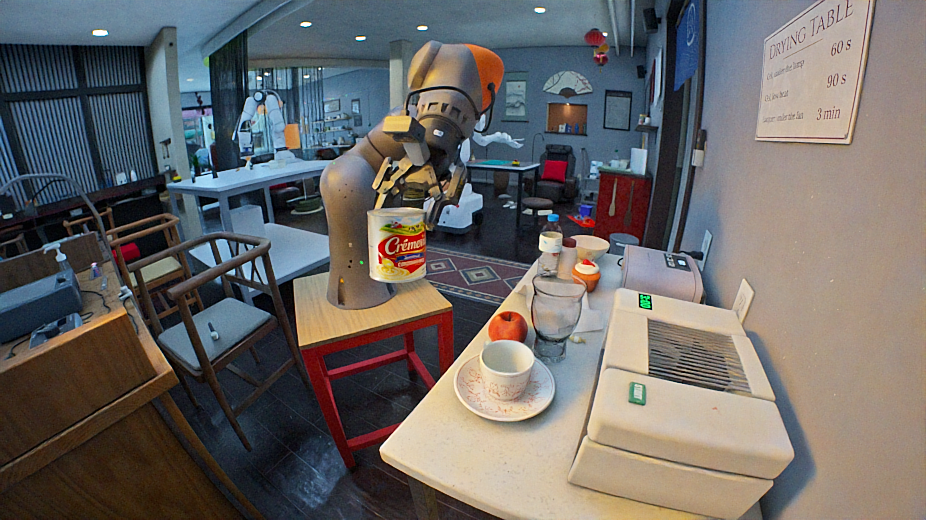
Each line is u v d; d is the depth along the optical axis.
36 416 0.224
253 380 1.127
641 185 2.607
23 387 0.212
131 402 0.357
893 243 0.158
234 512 0.559
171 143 2.555
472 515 0.869
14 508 0.185
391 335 0.896
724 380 0.309
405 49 5.048
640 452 0.258
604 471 0.286
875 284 0.176
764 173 0.457
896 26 0.133
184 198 2.784
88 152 2.256
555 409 0.435
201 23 2.233
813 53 0.264
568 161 5.278
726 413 0.242
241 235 1.162
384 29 4.279
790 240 0.352
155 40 2.176
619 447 0.268
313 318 0.882
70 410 0.267
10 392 0.198
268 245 1.059
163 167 2.930
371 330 0.855
